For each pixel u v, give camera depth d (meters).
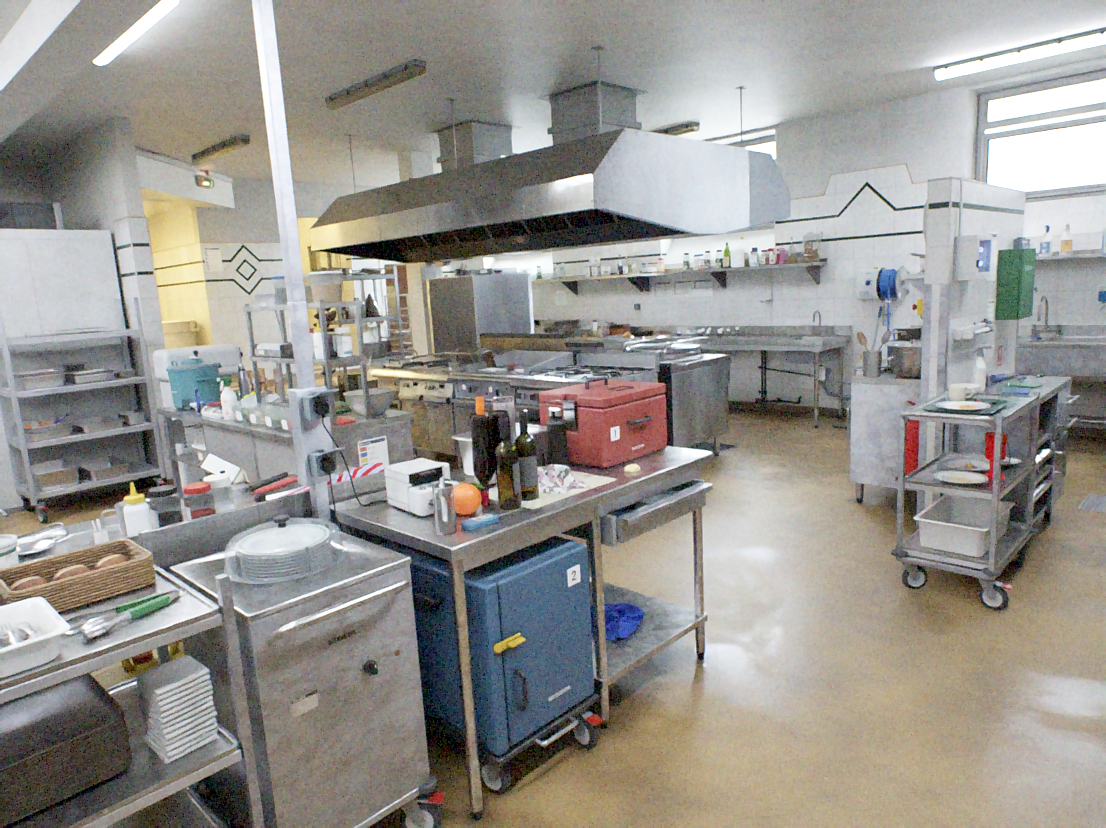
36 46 3.819
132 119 6.207
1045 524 4.479
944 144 6.951
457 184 5.909
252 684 1.796
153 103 5.760
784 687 2.889
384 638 2.022
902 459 3.560
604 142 4.941
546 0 4.144
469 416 6.348
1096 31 5.276
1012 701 2.711
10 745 1.581
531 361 6.782
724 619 3.489
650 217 5.194
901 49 5.490
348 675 1.950
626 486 2.597
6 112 4.965
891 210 7.366
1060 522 4.498
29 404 6.141
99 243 6.408
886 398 4.821
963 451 4.088
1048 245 6.374
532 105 6.533
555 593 2.392
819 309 8.045
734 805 2.263
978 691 2.786
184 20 4.126
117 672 2.303
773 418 8.210
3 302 5.959
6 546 2.076
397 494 2.438
